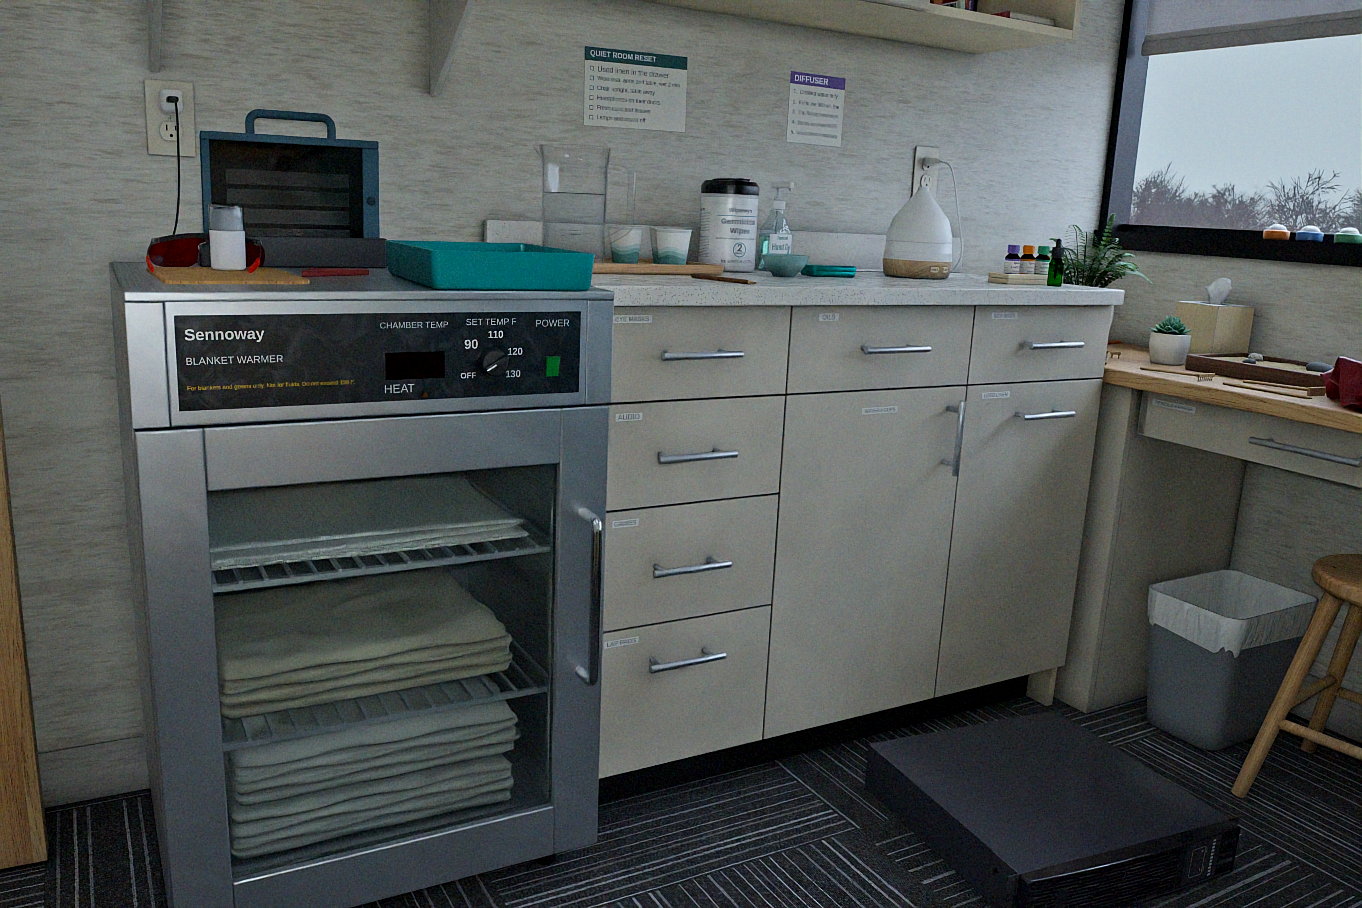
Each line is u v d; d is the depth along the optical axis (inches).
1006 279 82.90
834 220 90.97
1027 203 101.56
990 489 81.60
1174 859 65.59
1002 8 90.60
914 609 80.34
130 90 63.53
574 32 76.30
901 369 74.61
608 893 64.16
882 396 74.28
